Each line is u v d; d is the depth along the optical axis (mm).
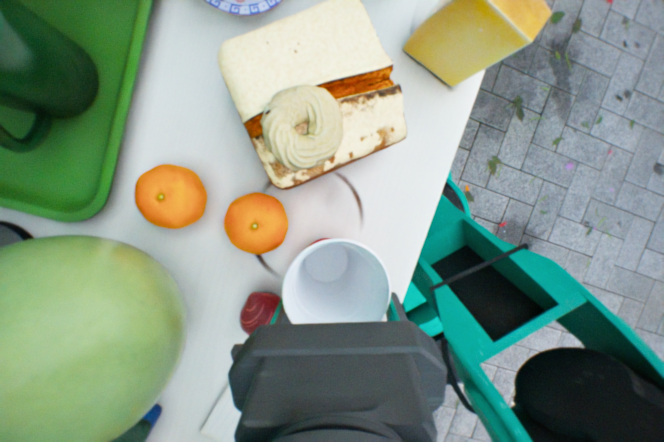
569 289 326
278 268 322
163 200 252
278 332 172
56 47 227
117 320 190
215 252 312
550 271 342
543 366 324
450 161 329
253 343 165
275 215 270
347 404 128
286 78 216
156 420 311
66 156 283
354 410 123
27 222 289
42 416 165
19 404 157
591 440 252
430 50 283
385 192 325
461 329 333
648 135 1193
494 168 1134
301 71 217
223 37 289
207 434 331
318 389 137
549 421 275
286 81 216
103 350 182
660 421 231
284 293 214
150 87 287
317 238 323
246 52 217
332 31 219
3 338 160
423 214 333
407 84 314
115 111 282
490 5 206
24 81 210
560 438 274
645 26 1142
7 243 261
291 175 231
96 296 187
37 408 163
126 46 278
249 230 263
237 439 125
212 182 304
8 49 190
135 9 275
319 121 210
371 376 143
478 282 411
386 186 324
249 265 318
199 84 292
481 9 213
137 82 285
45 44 216
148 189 250
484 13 214
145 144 293
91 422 182
